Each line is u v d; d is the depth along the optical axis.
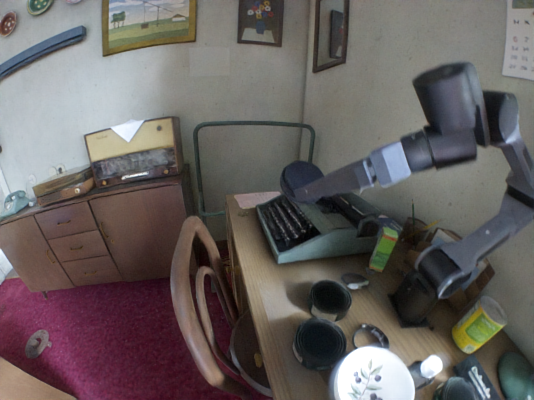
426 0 0.211
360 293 0.407
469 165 0.355
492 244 0.223
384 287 0.421
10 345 0.690
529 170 0.137
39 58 0.436
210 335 0.353
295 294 0.403
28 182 0.879
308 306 0.368
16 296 1.039
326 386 0.251
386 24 0.395
